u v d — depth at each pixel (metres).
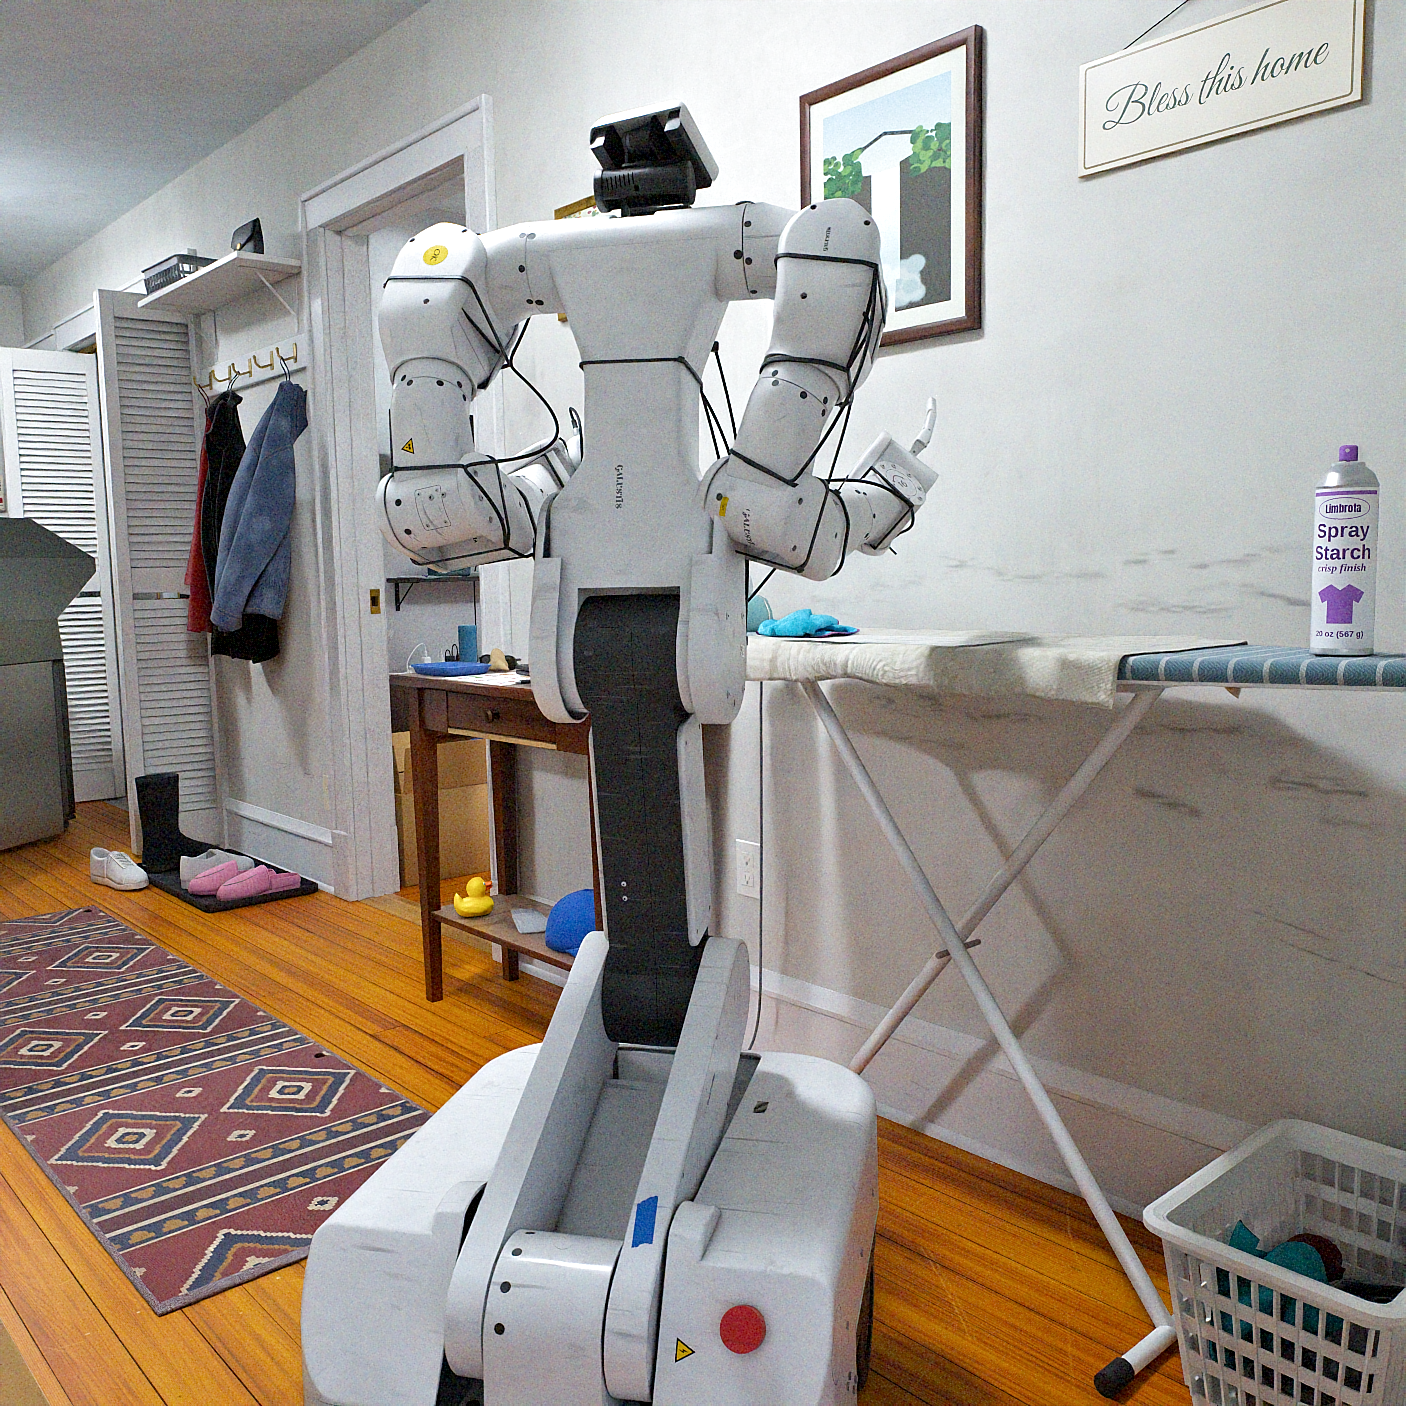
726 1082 1.430
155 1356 1.630
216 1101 2.409
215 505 4.068
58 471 5.551
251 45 3.397
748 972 1.555
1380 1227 1.661
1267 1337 1.436
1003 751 2.059
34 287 5.941
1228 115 1.689
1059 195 1.897
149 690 4.540
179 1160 2.167
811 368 1.301
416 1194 1.276
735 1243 1.172
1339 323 1.615
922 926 2.219
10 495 5.438
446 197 3.417
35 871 4.382
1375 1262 1.669
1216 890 1.805
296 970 3.222
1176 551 1.806
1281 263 1.663
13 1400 1.164
